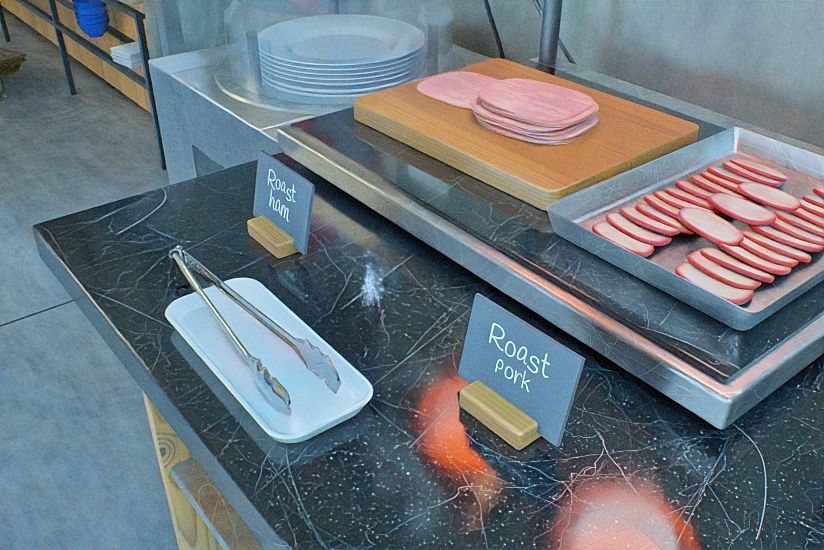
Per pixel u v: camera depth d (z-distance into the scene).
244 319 0.649
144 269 0.721
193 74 1.224
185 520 1.080
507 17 1.291
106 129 3.175
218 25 2.526
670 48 1.074
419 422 0.557
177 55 1.302
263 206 0.771
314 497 0.500
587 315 0.600
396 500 0.499
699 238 0.682
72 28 3.718
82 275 0.712
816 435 0.550
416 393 0.583
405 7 1.487
